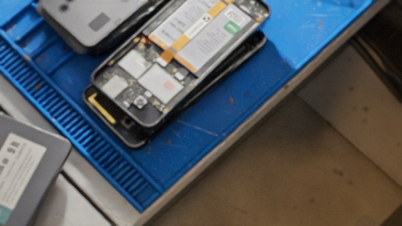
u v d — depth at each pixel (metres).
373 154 1.733
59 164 0.797
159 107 0.811
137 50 0.837
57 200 0.802
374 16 1.743
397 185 1.704
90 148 0.821
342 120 1.765
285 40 0.864
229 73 0.841
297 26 0.871
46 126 0.833
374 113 1.770
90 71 0.854
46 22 0.878
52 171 0.794
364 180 1.710
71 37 0.846
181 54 0.831
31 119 0.837
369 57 1.742
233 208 1.691
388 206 1.686
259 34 0.864
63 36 0.847
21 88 0.844
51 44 0.865
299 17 0.875
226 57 0.828
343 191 1.701
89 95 0.835
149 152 0.817
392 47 1.741
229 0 0.855
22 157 0.800
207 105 0.836
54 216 0.795
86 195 0.813
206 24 0.844
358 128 1.757
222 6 0.852
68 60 0.859
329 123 1.763
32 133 0.810
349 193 1.699
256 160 1.732
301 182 1.711
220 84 0.845
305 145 1.744
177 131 0.826
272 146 1.744
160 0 0.866
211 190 1.708
